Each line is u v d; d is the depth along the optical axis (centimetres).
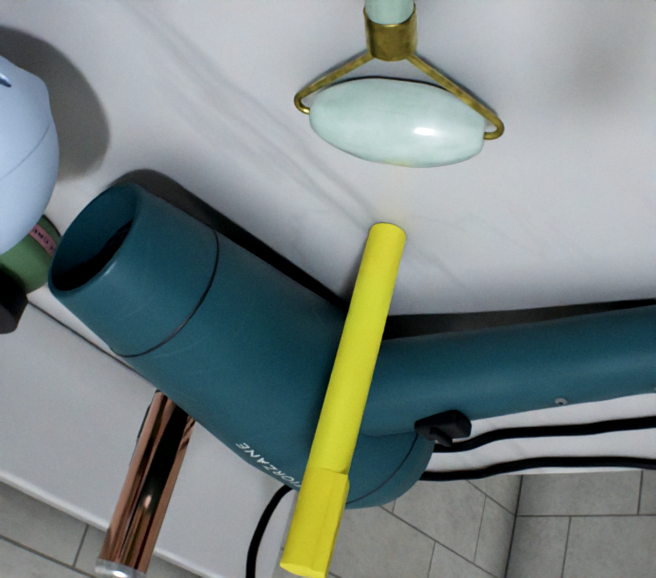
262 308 35.6
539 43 25.8
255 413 36.6
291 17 27.3
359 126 27.4
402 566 79.9
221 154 34.5
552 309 38.5
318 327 37.7
